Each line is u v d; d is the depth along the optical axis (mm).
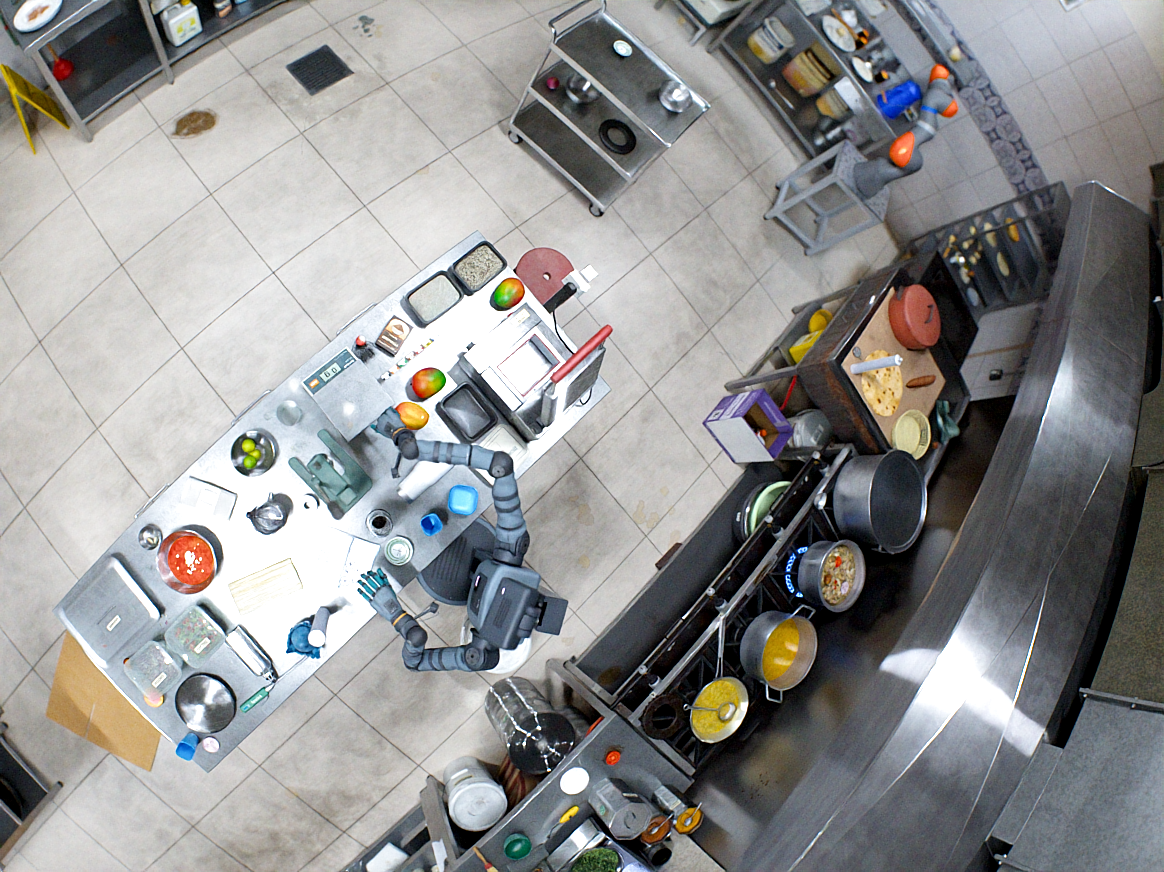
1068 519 1219
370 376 1777
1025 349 2783
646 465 3157
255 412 1709
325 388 1727
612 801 1926
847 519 2481
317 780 2453
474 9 2973
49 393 2122
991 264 3124
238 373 2470
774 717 2271
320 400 1720
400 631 1538
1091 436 1329
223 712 1567
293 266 2579
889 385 2624
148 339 2319
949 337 3077
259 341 2511
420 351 1855
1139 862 505
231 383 2457
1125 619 967
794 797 1133
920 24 2522
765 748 2157
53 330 2135
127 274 2283
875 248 4012
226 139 2465
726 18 3335
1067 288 1714
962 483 2486
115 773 2083
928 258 3207
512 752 2278
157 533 1572
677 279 3306
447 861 1986
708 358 3344
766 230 3592
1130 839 567
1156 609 893
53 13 1352
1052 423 1391
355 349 1830
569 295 1975
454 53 2914
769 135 3699
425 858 2159
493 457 1538
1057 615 1098
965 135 3045
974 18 2354
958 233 3655
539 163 3051
